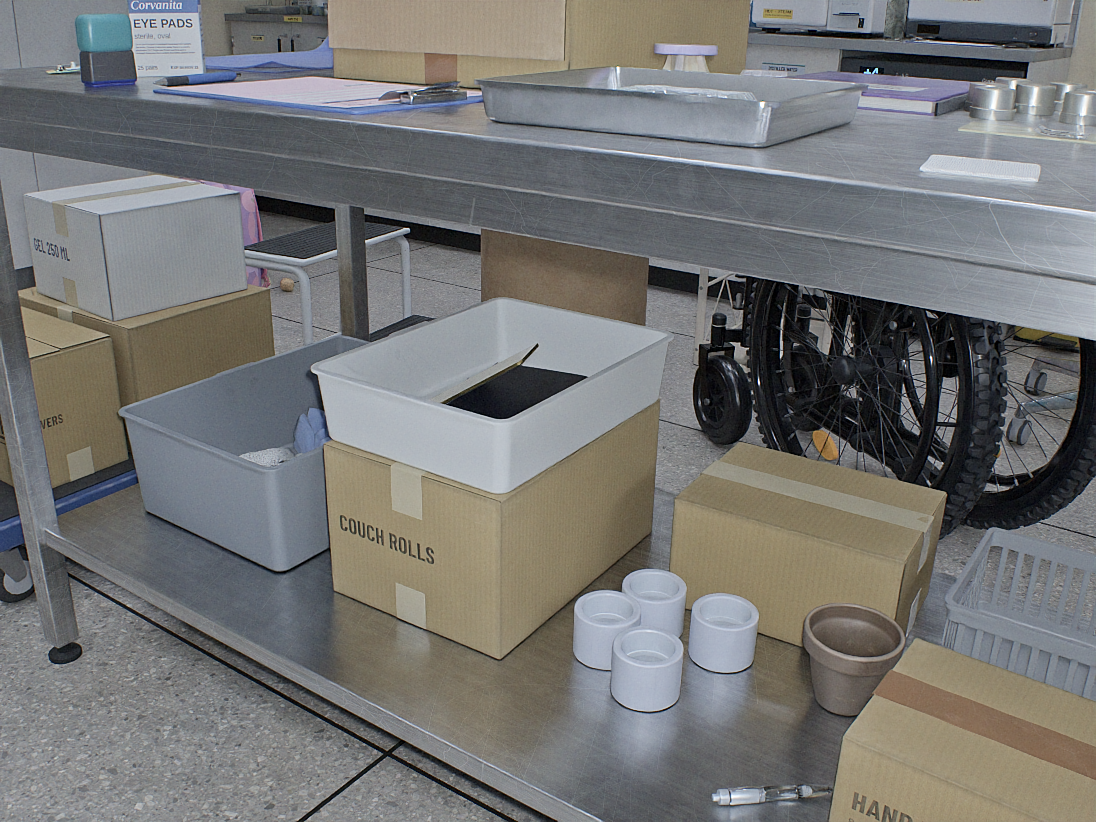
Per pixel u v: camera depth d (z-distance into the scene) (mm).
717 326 2422
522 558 1263
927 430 1696
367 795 1382
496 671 1252
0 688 1564
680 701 1205
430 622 1320
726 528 1314
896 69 3040
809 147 776
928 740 937
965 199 607
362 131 865
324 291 3661
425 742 1152
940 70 2970
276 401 1799
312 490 1448
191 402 1651
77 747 1448
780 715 1184
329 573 1452
